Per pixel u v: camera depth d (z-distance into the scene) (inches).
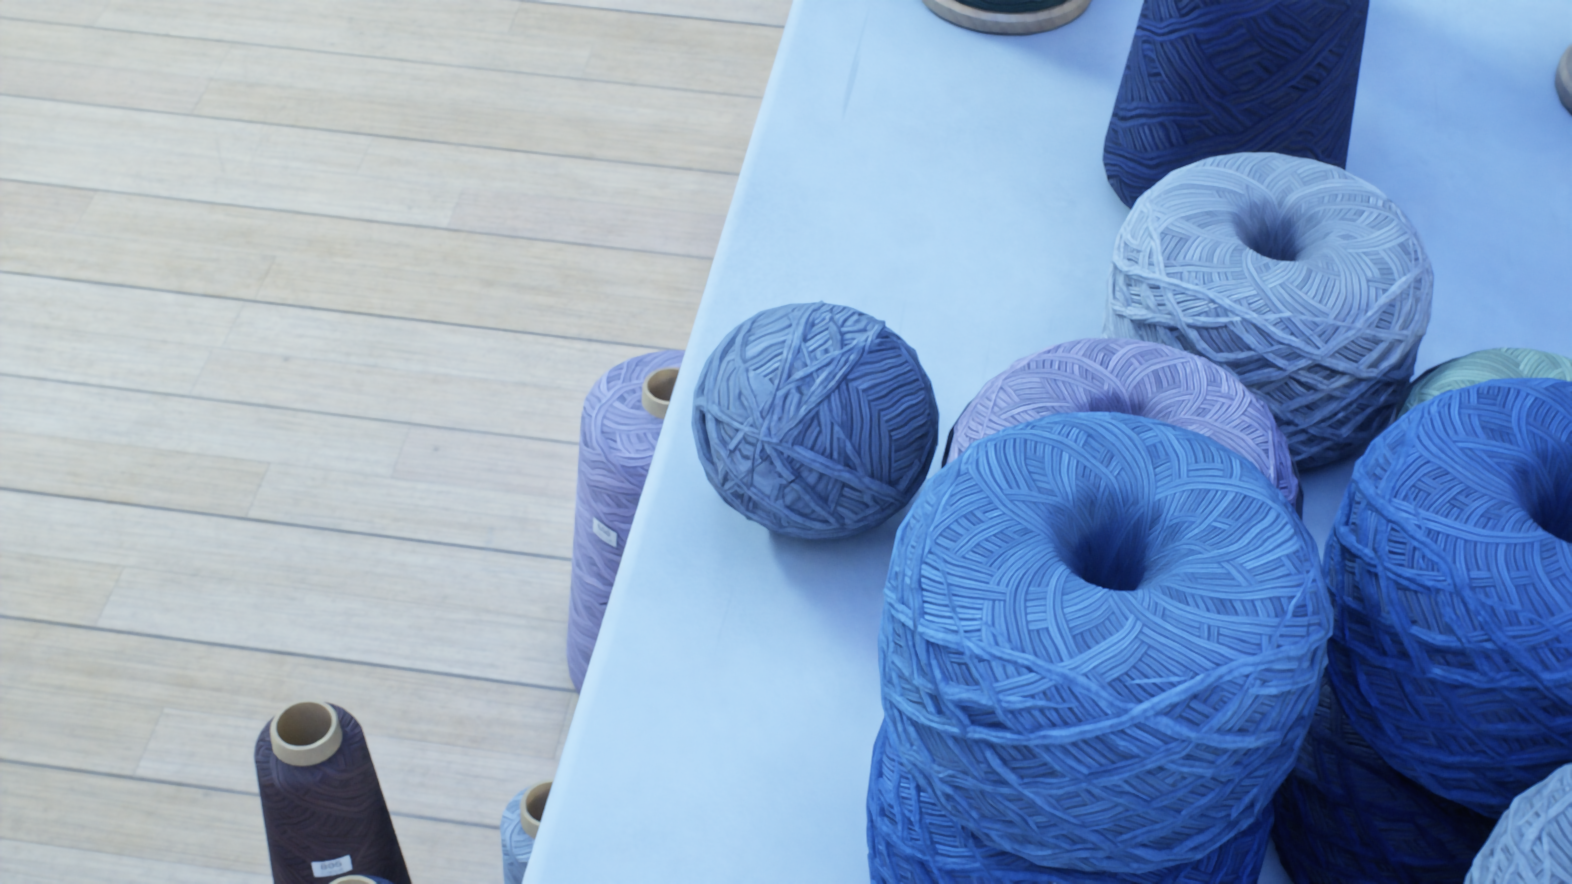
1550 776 17.61
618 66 83.59
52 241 75.26
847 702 24.74
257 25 85.15
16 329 71.91
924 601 18.60
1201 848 19.19
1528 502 19.56
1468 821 20.32
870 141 32.54
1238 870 20.48
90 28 84.77
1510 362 25.73
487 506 66.40
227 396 69.75
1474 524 18.96
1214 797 18.40
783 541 26.54
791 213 31.24
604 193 77.81
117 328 72.04
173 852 57.06
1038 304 29.88
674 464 27.48
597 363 71.22
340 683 61.27
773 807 23.66
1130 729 17.70
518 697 61.02
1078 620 18.08
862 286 30.09
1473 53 34.51
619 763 24.05
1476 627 18.49
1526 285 30.36
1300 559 18.74
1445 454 19.59
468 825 57.84
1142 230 26.81
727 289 29.99
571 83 82.71
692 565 26.23
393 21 85.54
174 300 73.12
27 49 83.64
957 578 18.46
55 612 63.00
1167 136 29.88
